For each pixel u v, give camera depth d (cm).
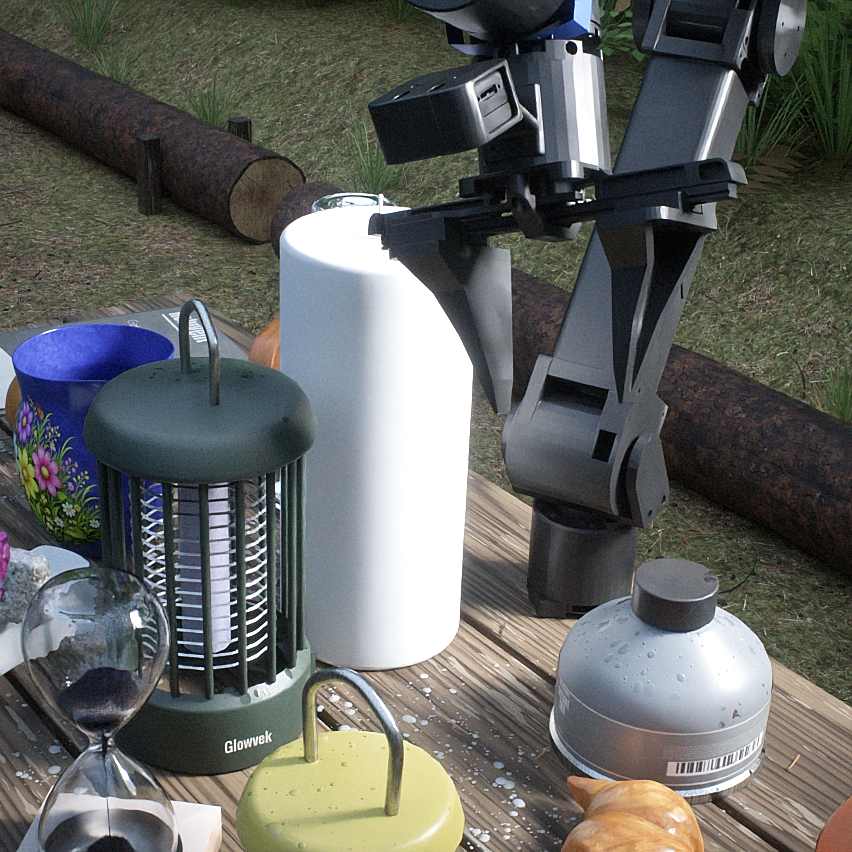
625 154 89.5
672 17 90.4
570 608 92.3
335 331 78.9
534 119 66.7
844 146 306.4
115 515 74.3
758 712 77.5
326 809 55.2
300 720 80.9
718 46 88.5
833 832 67.3
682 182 66.5
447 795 56.4
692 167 65.8
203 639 75.2
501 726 83.0
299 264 78.9
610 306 87.6
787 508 218.9
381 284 77.4
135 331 98.4
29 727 81.4
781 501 219.5
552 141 67.3
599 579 91.2
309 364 80.5
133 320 129.9
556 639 90.6
